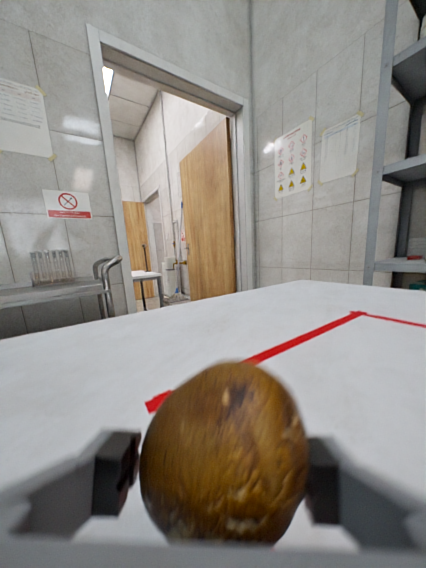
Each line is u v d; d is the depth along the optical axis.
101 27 1.070
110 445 0.068
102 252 1.204
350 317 0.387
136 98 3.096
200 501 0.051
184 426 0.063
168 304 2.841
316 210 1.367
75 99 1.049
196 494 0.051
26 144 0.970
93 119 1.100
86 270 1.171
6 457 0.149
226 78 1.505
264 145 1.626
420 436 0.146
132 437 0.073
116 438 0.072
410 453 0.135
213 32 1.407
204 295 2.506
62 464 0.059
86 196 1.125
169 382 0.225
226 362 0.084
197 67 1.376
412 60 0.712
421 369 0.221
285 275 1.652
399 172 0.835
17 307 1.027
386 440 0.145
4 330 1.011
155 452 0.062
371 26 1.007
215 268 2.206
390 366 0.230
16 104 0.936
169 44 1.262
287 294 0.606
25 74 0.940
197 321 0.417
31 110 0.965
